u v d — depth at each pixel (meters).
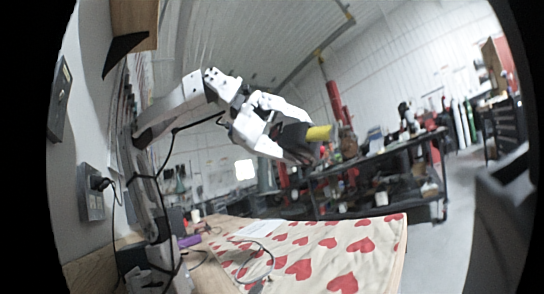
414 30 2.901
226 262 0.317
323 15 3.507
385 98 4.205
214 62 3.825
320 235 0.335
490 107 0.522
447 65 2.319
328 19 3.684
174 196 4.404
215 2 2.181
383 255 0.174
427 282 0.635
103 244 0.120
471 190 0.947
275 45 4.233
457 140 2.448
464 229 0.674
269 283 0.212
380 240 0.212
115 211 0.247
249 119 0.190
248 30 3.328
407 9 2.851
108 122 0.234
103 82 0.162
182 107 0.160
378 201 1.787
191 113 0.186
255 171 7.225
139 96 0.626
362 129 4.994
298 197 3.816
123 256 0.158
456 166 1.813
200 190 4.803
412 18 2.827
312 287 0.177
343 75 5.235
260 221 0.653
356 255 0.207
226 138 6.479
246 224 0.674
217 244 0.471
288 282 0.204
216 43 3.236
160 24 1.157
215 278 0.249
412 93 3.474
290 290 0.184
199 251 0.419
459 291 0.317
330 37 3.591
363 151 2.274
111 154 0.250
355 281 0.156
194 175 5.161
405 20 3.041
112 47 0.166
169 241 0.138
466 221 0.714
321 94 6.083
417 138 1.284
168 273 0.111
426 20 2.462
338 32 3.385
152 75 1.064
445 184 1.052
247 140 0.187
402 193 1.735
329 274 0.192
